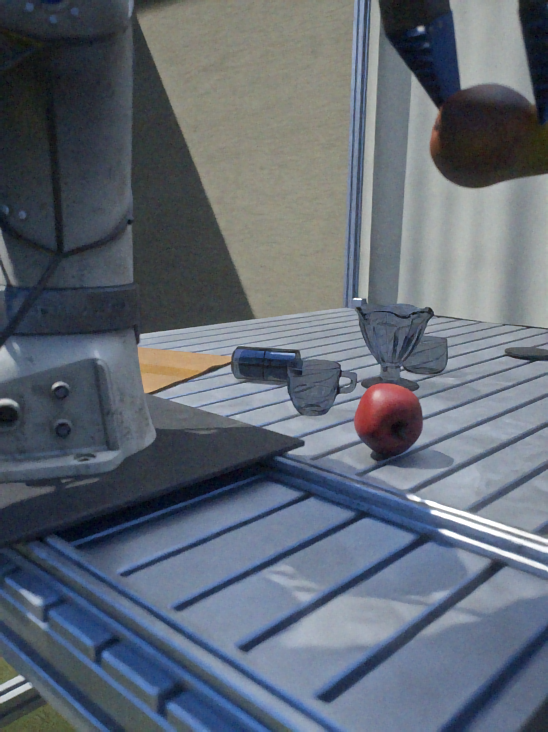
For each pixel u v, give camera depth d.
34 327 0.530
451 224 1.621
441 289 1.664
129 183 0.566
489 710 0.320
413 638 0.375
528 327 1.600
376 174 1.734
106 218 0.541
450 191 1.609
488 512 0.536
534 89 0.442
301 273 2.066
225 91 2.181
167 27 2.330
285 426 0.752
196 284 2.417
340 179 1.915
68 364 0.535
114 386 0.553
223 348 1.208
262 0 2.022
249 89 2.108
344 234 1.933
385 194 1.721
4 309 0.537
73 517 0.455
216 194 2.279
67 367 0.535
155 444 0.604
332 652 0.359
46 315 0.531
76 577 0.392
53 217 0.521
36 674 0.441
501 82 1.478
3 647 0.472
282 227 2.093
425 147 1.638
